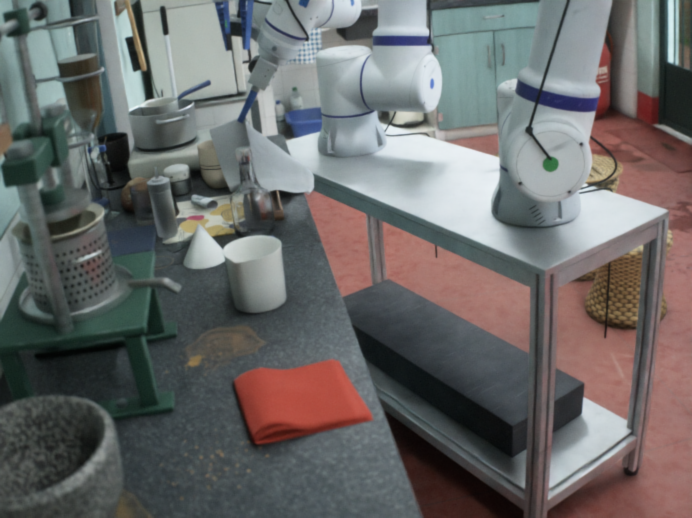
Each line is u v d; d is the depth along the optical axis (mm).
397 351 2157
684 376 2310
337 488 838
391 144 2258
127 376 1085
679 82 4473
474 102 4701
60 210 945
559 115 1368
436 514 1893
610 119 4971
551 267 1452
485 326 2726
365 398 994
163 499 838
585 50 1333
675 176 3918
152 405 997
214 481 863
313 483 849
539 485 1659
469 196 1824
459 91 4657
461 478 2011
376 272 2703
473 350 2125
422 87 2021
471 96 4683
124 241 1526
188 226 1592
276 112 4940
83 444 809
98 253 961
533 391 1577
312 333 1159
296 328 1176
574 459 1808
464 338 2187
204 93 3683
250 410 965
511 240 1577
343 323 1178
